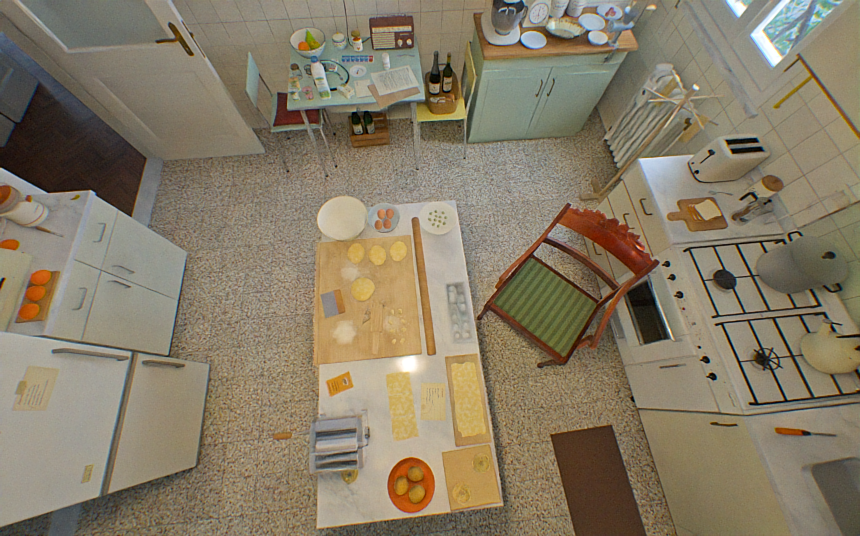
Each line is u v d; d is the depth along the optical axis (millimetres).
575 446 2062
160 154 2774
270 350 2267
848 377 1426
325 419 1231
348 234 1659
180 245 2555
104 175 2790
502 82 2353
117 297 1814
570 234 2627
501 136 2863
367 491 1257
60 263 1547
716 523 1555
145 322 1988
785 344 1442
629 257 1689
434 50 2490
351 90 2091
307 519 1913
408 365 1431
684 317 1618
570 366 2248
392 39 2223
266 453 2035
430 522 1914
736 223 1660
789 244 1445
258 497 1950
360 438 1206
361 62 2224
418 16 2256
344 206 1660
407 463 1288
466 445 1308
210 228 2613
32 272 1529
